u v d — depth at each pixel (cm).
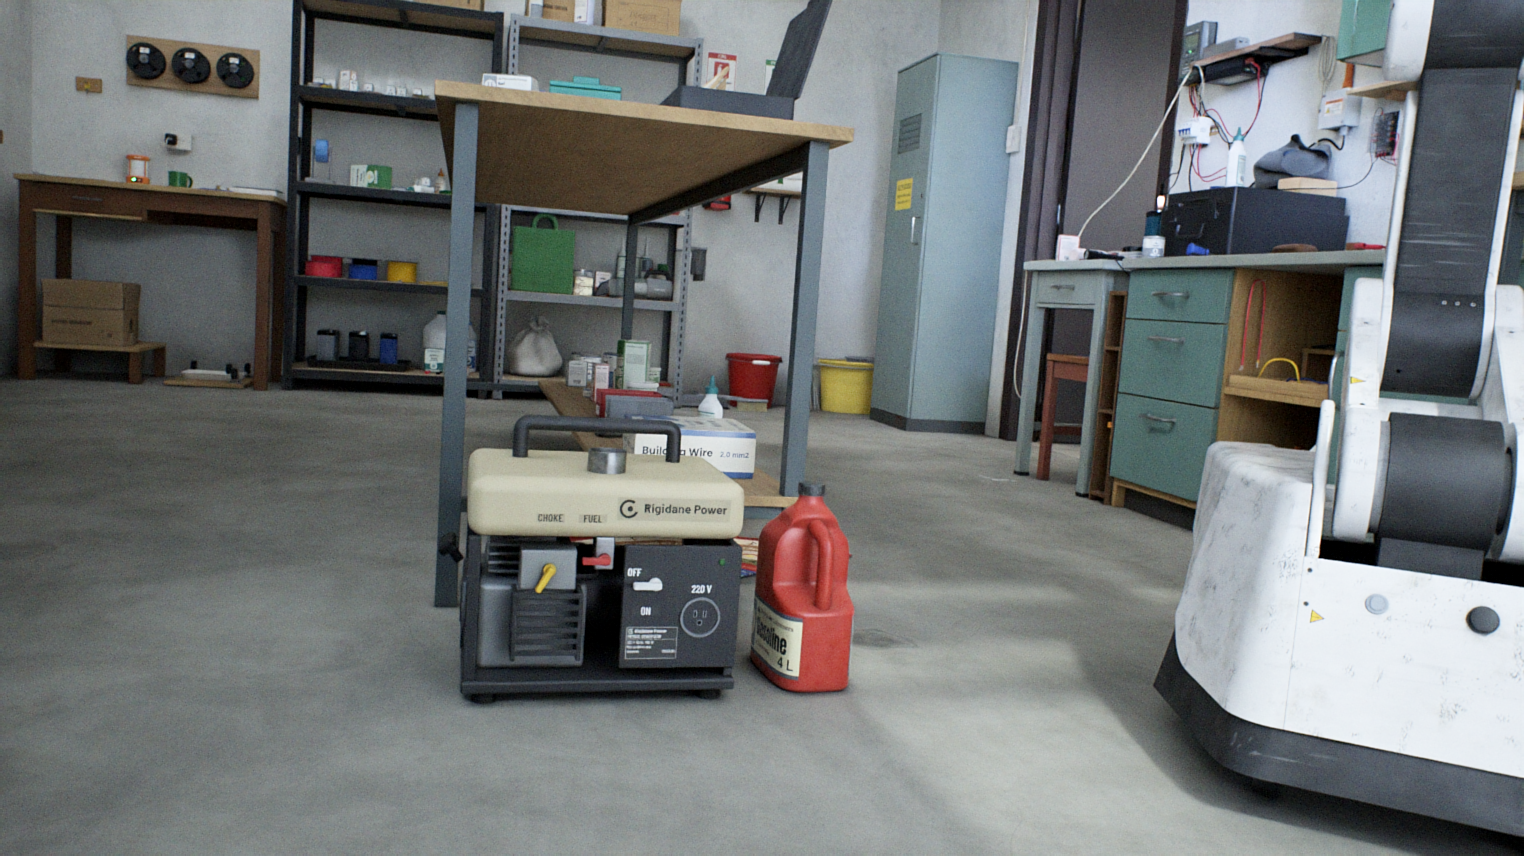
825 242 616.9
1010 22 535.4
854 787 131.6
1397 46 148.1
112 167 527.1
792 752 140.6
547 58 569.5
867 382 601.9
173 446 337.9
